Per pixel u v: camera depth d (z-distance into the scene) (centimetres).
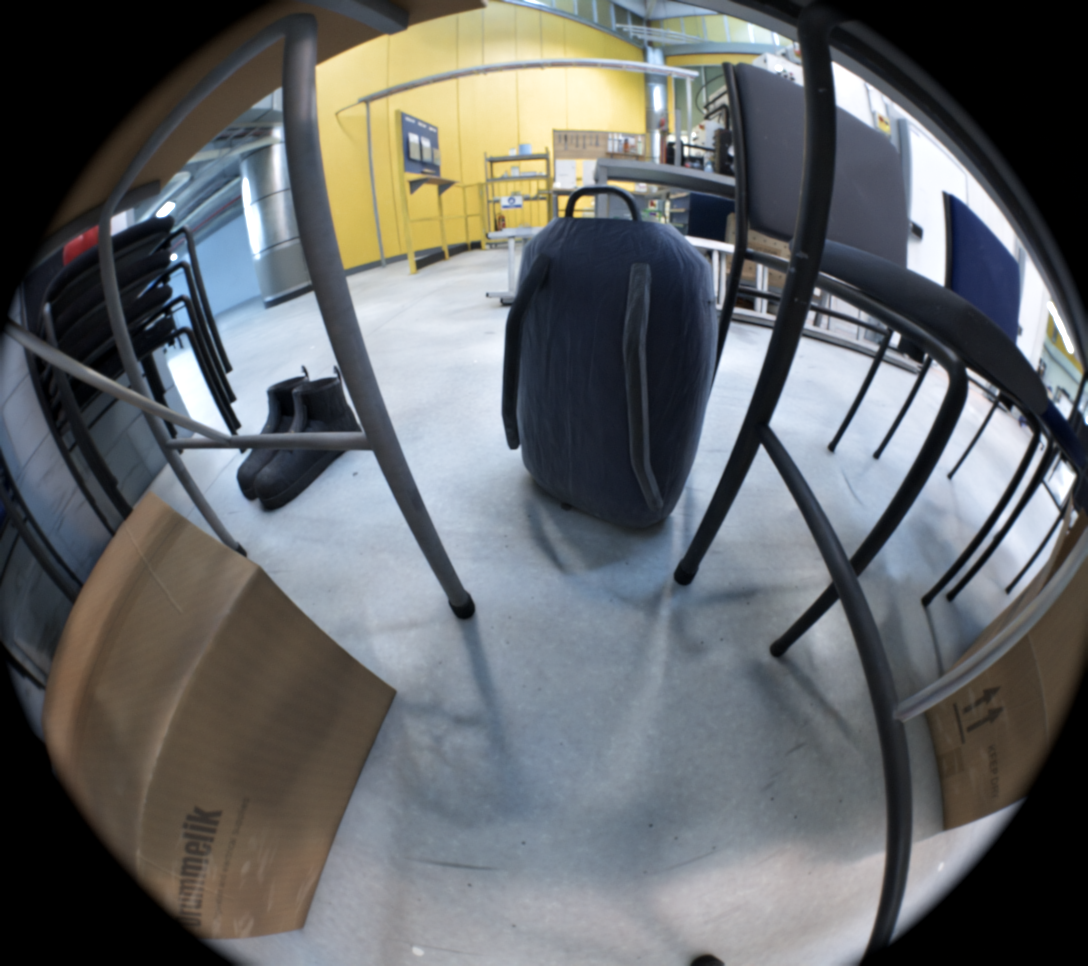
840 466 67.9
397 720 34.9
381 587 49.0
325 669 25.3
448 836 24.8
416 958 10.3
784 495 61.3
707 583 48.5
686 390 37.6
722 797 26.6
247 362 147.9
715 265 137.1
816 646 38.6
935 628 34.4
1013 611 16.2
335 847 20.9
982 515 51.3
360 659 40.4
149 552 18.0
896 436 79.8
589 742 33.6
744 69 18.6
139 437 63.8
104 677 8.3
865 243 33.4
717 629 43.0
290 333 178.4
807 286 18.2
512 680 39.5
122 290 23.5
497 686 38.9
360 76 188.2
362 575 50.5
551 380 45.3
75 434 20.6
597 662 41.0
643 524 54.6
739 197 35.5
